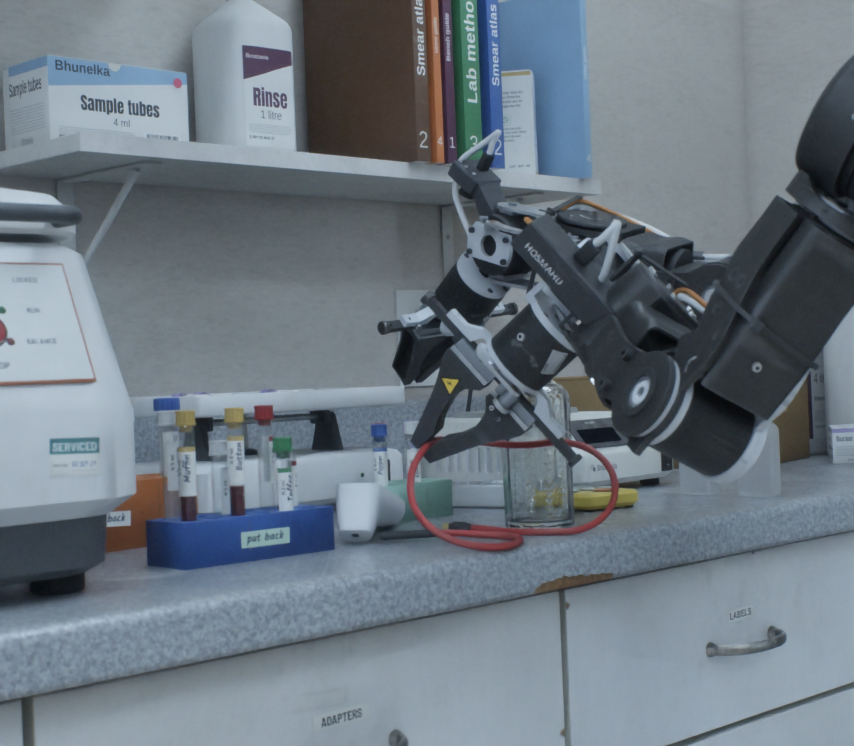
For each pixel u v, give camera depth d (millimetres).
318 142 1874
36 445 954
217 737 1023
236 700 1035
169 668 1000
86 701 953
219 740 1024
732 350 949
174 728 999
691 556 1342
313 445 1637
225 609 981
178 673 1002
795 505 1467
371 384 1972
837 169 924
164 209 1751
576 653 1290
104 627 917
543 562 1201
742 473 997
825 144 920
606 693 1317
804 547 1548
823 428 2127
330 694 1095
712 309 974
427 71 1769
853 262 938
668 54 2451
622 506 1474
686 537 1337
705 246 2509
